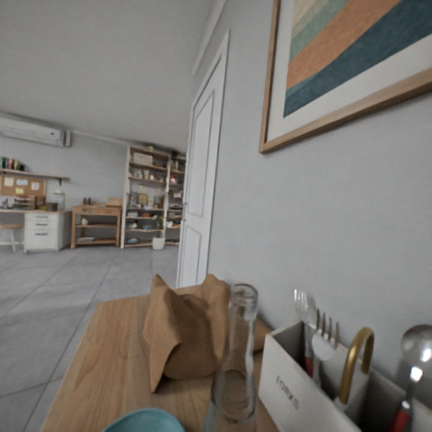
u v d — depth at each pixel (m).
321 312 0.286
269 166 0.438
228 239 0.625
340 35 0.273
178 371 0.255
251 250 0.487
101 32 1.077
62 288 1.559
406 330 0.190
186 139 2.868
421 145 0.189
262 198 0.457
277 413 0.199
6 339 0.954
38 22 1.023
